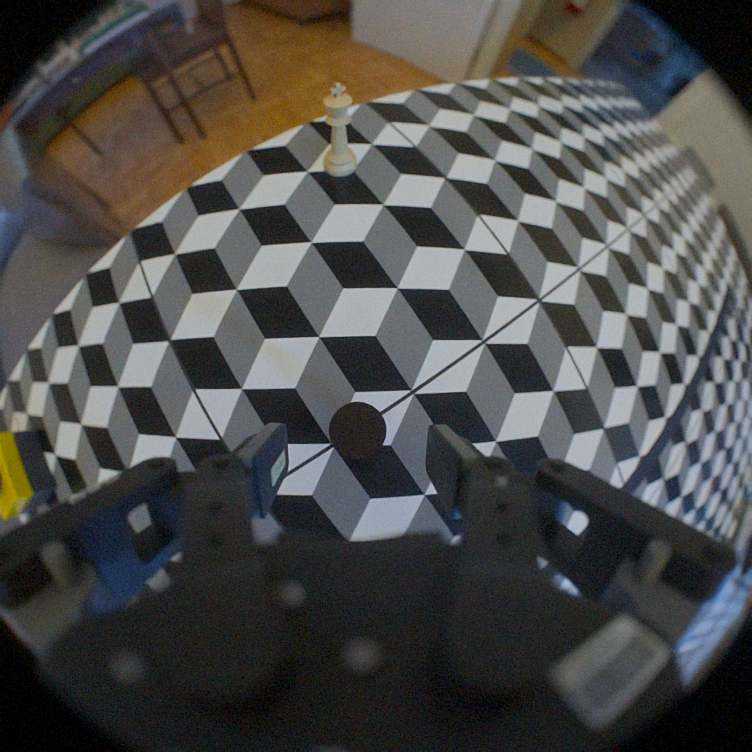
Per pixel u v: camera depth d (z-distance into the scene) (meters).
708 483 0.204
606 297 0.205
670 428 0.202
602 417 0.196
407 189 0.199
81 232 0.372
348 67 1.034
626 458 0.195
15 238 0.392
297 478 0.179
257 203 0.191
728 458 0.211
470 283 0.196
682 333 0.213
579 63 1.132
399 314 0.191
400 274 0.193
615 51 1.169
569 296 0.202
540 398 0.193
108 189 0.905
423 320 0.192
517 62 1.141
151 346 0.179
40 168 0.240
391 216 0.196
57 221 0.303
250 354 0.183
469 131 0.210
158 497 0.056
